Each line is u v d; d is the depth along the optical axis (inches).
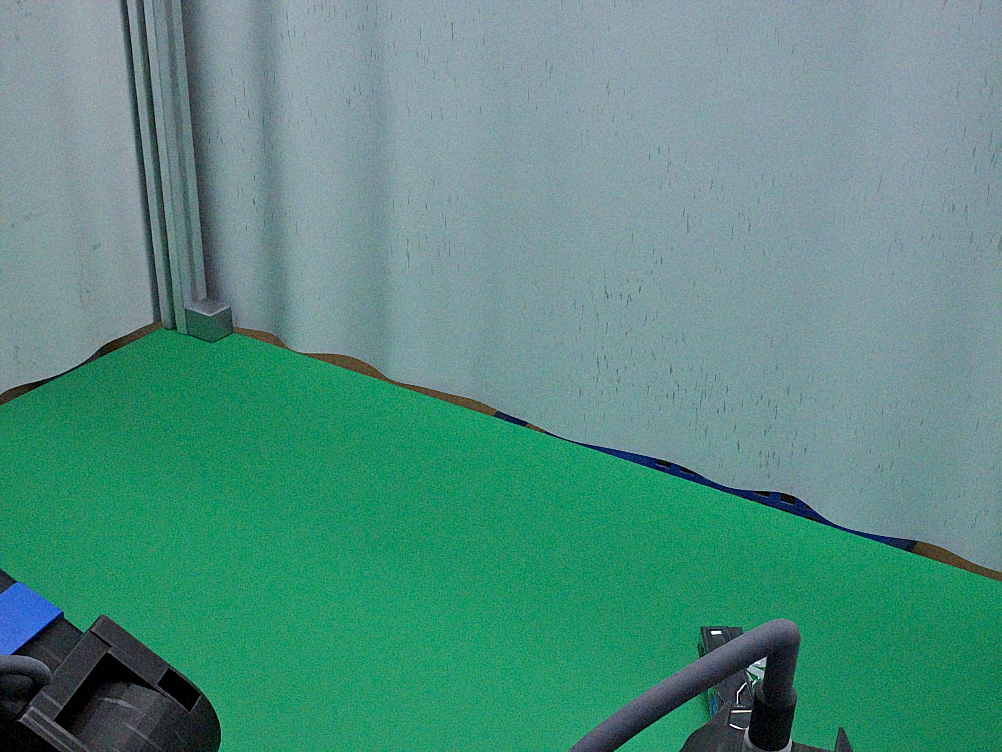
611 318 44.93
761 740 10.88
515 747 33.03
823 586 39.83
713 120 40.24
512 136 44.42
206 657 35.93
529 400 48.59
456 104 45.32
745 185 40.23
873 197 38.34
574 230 44.07
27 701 16.10
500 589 39.26
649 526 42.69
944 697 35.19
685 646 36.97
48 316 50.37
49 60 47.49
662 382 45.30
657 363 45.04
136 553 40.44
